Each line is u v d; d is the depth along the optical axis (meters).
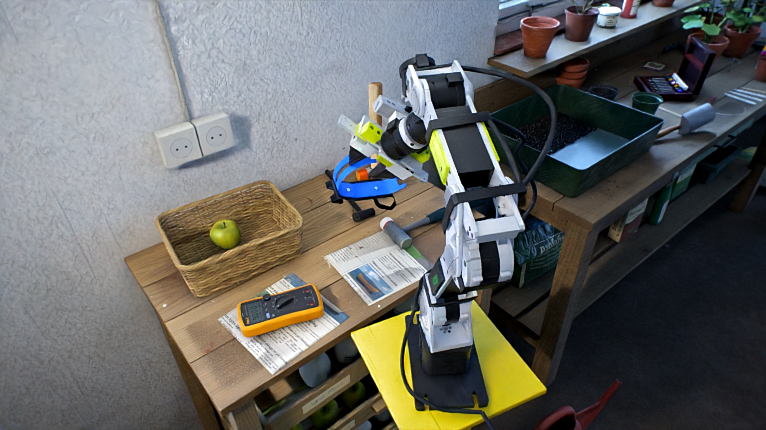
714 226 2.752
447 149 0.670
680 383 1.996
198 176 1.304
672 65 2.296
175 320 1.107
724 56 2.364
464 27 1.674
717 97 2.027
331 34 1.362
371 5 1.402
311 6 1.288
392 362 0.971
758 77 2.132
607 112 1.791
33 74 0.985
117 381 1.440
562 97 1.906
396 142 0.859
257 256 1.174
